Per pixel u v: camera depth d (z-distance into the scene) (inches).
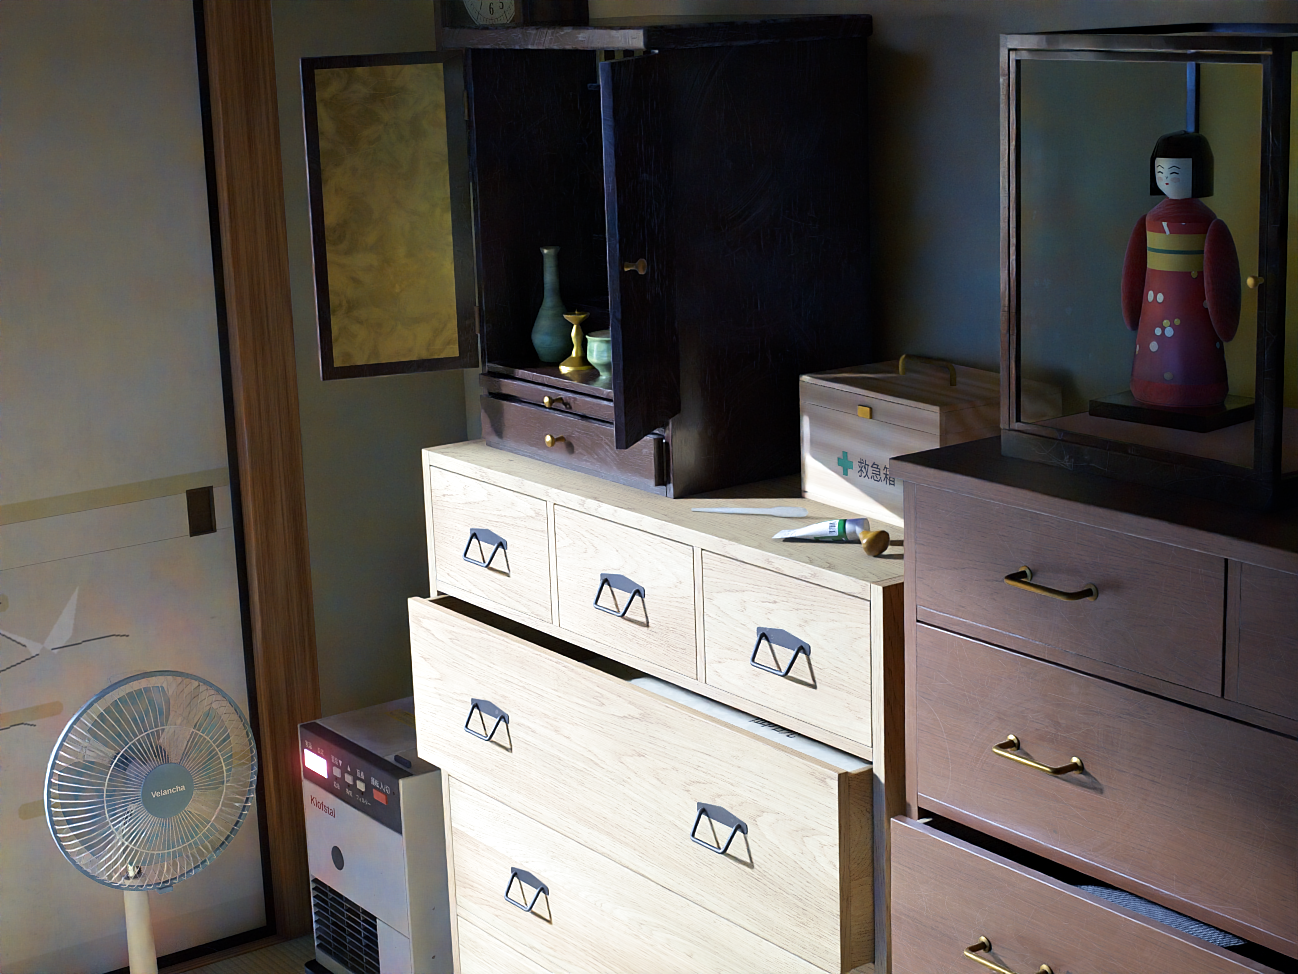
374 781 142.70
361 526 158.62
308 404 154.53
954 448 97.40
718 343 116.05
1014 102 91.54
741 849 107.10
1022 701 92.41
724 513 112.66
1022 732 92.71
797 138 116.86
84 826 137.65
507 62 126.65
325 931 153.56
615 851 116.52
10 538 144.97
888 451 108.55
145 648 151.91
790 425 119.84
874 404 108.95
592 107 130.52
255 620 155.73
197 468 151.97
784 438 119.74
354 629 159.69
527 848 128.17
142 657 151.89
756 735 105.40
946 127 116.59
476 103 125.92
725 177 114.53
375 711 152.92
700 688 111.28
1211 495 86.35
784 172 116.73
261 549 154.26
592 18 130.15
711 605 109.34
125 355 147.55
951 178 116.91
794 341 119.03
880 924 102.49
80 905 152.20
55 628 147.83
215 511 153.30
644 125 107.08
